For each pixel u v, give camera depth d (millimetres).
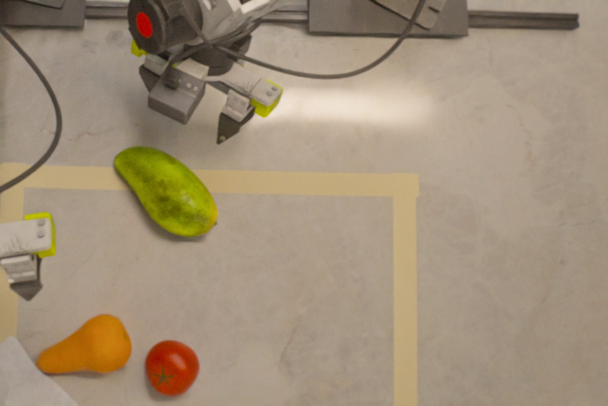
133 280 857
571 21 890
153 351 803
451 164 878
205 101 892
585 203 870
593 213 867
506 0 912
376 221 867
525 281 855
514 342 843
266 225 867
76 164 880
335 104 891
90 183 876
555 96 891
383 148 882
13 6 885
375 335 845
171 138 884
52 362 808
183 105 642
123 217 869
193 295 854
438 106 890
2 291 855
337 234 865
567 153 880
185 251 862
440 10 873
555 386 834
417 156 880
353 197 872
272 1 572
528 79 895
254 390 836
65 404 831
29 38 906
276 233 865
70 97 893
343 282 856
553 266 857
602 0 911
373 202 871
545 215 867
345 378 837
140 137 885
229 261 860
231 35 600
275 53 901
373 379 837
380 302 852
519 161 878
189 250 862
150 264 860
